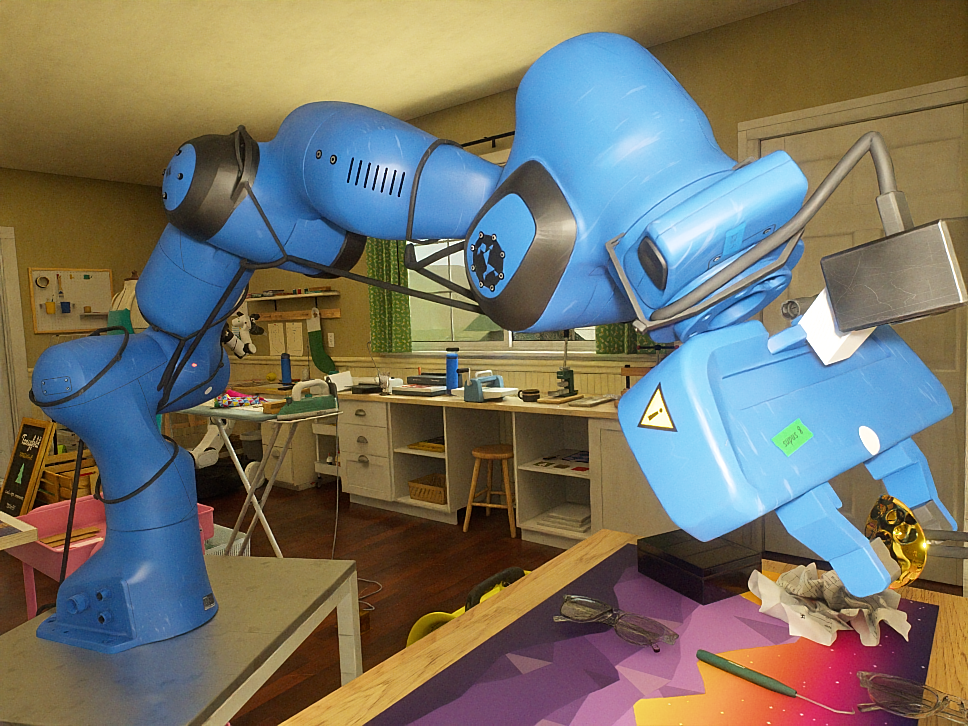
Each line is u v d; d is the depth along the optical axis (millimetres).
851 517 3022
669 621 741
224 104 4020
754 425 265
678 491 260
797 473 259
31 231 5484
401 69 3572
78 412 754
